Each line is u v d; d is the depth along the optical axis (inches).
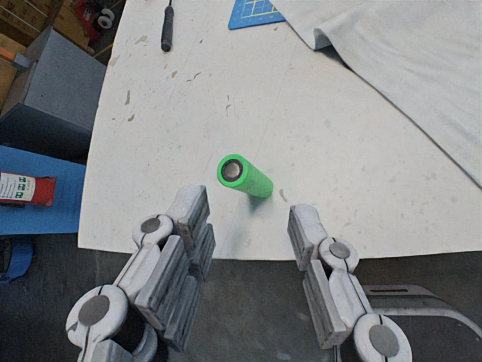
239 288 37.63
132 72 10.63
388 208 4.69
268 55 7.21
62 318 56.71
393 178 4.79
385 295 23.76
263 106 6.78
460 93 4.42
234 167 3.80
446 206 4.16
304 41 6.69
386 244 4.53
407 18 5.15
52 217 41.97
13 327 68.49
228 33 8.34
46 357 56.14
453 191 4.16
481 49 4.39
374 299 23.40
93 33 88.16
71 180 47.59
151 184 7.98
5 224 33.28
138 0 13.14
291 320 32.74
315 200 5.46
